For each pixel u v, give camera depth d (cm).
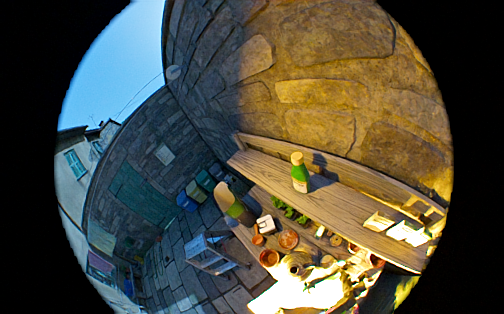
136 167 162.9
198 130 222.2
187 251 94.7
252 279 107.7
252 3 10.4
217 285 109.5
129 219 157.4
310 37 14.0
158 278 123.4
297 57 21.0
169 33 33.8
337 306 11.7
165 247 191.1
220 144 162.0
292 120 40.5
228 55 34.7
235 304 81.1
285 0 7.1
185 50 44.2
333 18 6.2
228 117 78.1
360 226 24.6
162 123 181.8
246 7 12.2
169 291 98.5
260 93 41.1
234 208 65.5
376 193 26.7
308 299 31.4
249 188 226.4
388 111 12.2
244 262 130.1
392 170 17.4
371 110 16.5
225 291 100.1
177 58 57.0
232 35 24.9
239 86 47.1
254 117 57.4
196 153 252.8
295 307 31.5
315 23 9.9
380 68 7.7
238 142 79.4
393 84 7.2
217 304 82.6
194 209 244.9
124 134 127.8
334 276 35.0
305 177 37.0
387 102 11.0
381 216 15.6
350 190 34.9
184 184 252.3
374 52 6.1
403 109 7.7
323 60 17.1
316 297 30.3
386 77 7.8
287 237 67.6
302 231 66.6
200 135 246.8
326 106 27.0
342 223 29.2
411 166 10.2
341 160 30.3
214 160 289.1
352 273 30.1
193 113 148.6
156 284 108.8
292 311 29.6
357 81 14.9
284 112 41.5
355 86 15.9
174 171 228.0
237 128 81.2
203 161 270.8
